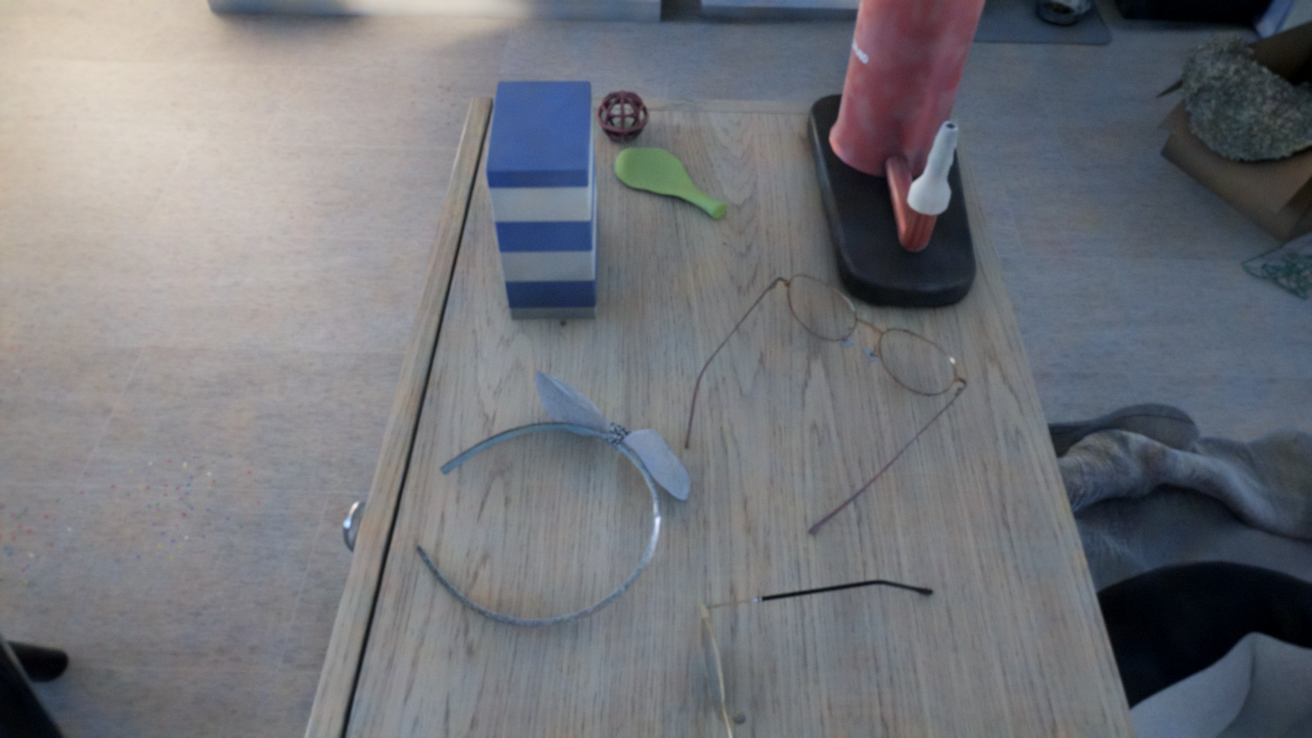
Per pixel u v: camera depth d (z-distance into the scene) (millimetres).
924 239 624
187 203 1991
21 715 876
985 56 2377
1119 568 988
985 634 501
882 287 633
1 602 1415
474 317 641
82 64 2312
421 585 515
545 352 622
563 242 585
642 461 548
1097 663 491
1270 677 749
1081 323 1800
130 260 1880
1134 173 2088
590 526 540
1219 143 1903
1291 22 2334
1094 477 993
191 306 1803
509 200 557
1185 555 1002
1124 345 1766
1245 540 1002
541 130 564
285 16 2460
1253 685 758
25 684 904
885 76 646
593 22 2458
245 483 1552
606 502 550
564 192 553
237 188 2023
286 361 1719
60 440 1603
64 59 2324
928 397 602
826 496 554
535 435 580
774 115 791
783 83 2293
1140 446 1003
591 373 611
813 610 508
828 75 2316
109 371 1700
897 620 505
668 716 471
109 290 1827
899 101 656
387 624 501
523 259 596
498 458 569
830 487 558
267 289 1834
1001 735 467
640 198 721
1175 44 2422
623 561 526
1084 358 1744
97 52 2345
